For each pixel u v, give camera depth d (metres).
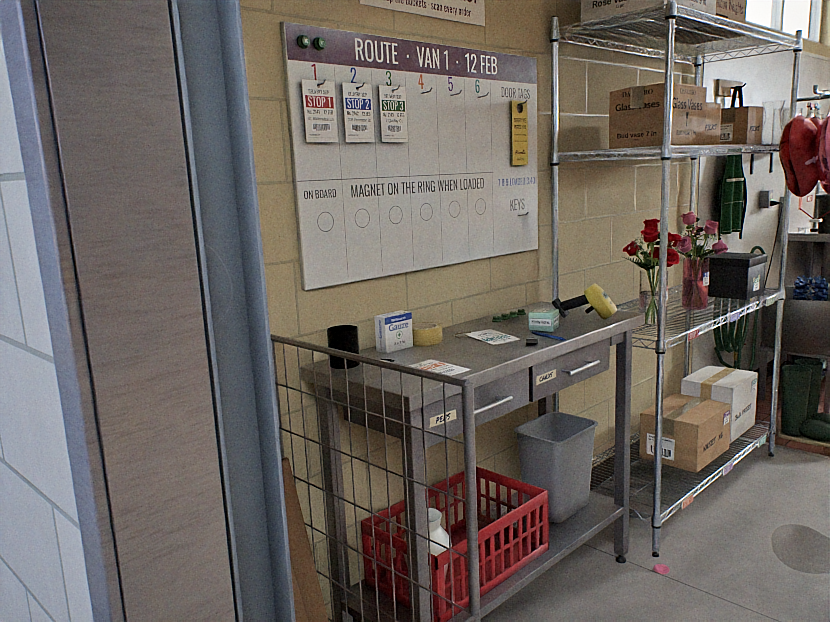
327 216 1.834
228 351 0.835
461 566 1.859
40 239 0.679
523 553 2.136
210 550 0.802
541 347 1.921
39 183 0.653
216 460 0.794
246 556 0.887
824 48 4.544
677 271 3.400
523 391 1.923
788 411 3.455
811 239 4.194
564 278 2.702
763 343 4.043
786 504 2.840
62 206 0.654
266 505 0.897
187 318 0.749
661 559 2.482
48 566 0.939
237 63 0.768
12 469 0.988
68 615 0.909
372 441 2.068
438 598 1.804
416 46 1.991
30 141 0.650
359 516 2.065
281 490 0.866
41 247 0.682
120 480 0.718
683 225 3.389
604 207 2.852
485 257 2.318
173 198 0.723
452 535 2.259
